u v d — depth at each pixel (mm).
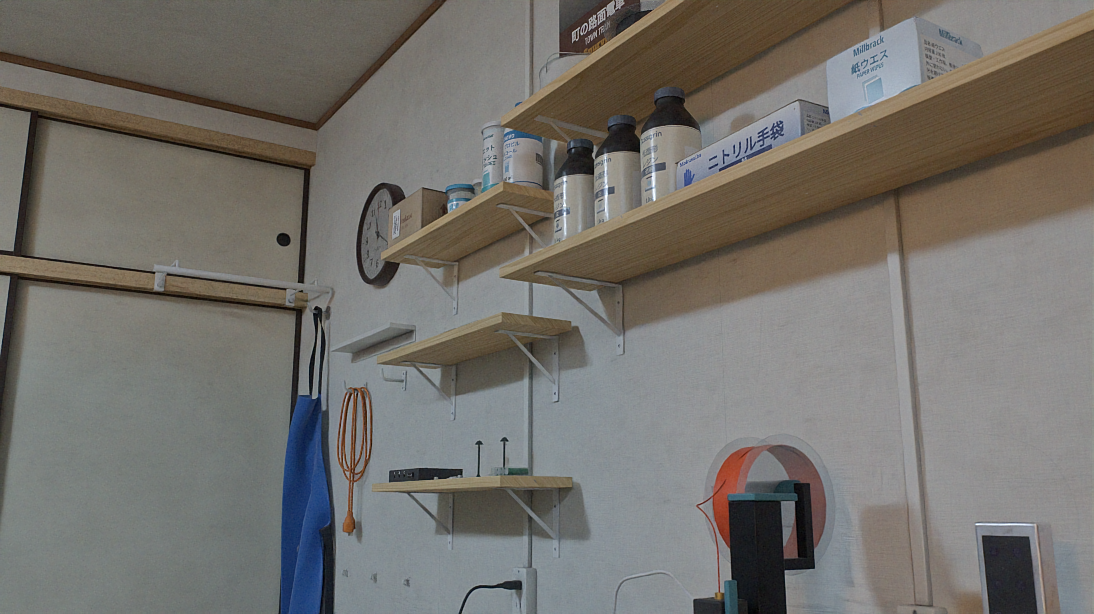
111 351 2741
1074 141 952
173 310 2858
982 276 1021
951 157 1017
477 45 2177
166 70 2781
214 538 2804
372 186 2660
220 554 2805
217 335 2916
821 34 1264
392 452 2325
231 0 2400
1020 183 996
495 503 1863
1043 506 936
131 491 2703
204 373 2874
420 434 2198
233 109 3009
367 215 2596
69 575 2579
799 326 1237
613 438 1556
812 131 990
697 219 1233
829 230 1212
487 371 1954
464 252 2047
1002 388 987
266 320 3010
